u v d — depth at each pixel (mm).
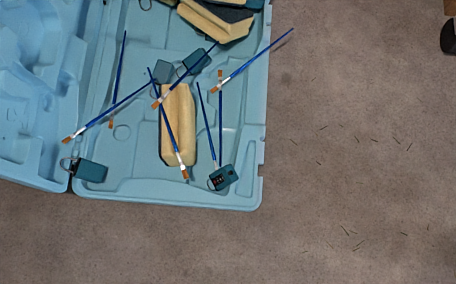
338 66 872
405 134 832
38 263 737
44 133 705
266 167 803
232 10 794
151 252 749
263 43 828
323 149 817
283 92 850
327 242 764
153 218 767
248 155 758
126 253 747
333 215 780
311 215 779
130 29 852
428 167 814
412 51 888
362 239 769
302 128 829
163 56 823
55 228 756
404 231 776
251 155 759
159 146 682
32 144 627
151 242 754
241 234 764
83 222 760
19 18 646
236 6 810
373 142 825
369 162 813
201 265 746
